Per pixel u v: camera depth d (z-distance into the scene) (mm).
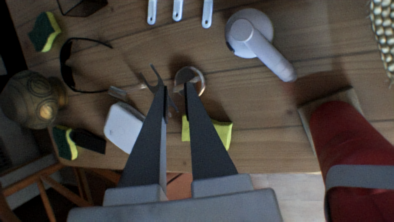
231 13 424
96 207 83
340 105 359
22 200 1785
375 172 186
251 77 448
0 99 533
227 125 468
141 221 77
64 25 577
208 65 471
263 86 445
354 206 159
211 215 76
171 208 80
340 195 176
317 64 397
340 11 359
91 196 1137
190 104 151
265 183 1352
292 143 457
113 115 558
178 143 555
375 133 252
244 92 462
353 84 384
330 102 386
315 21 377
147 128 139
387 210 142
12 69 1379
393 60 281
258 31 354
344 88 389
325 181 227
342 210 161
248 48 369
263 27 352
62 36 591
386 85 365
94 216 80
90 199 1160
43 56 641
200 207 79
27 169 1839
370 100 381
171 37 481
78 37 571
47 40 587
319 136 318
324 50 386
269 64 367
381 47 281
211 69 472
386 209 143
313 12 374
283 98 437
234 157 513
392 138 385
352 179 188
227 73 462
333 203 179
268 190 80
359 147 223
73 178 2048
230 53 448
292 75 378
